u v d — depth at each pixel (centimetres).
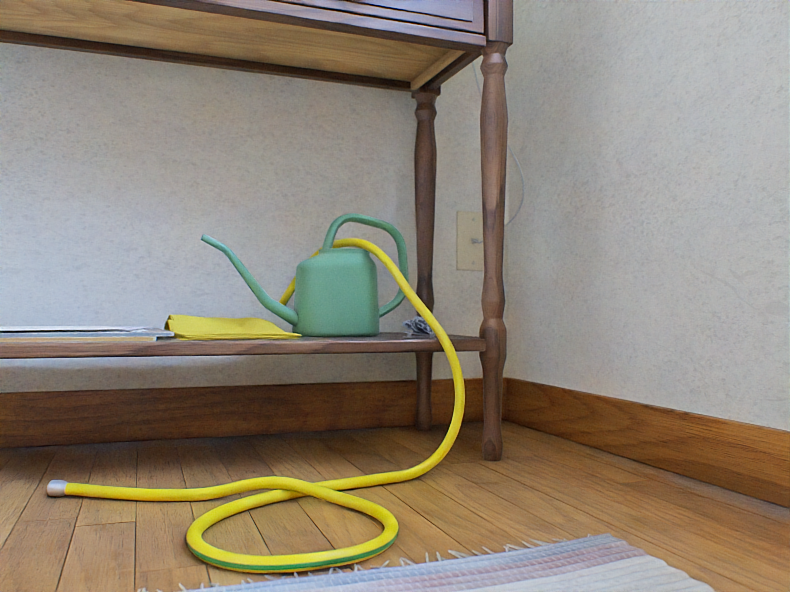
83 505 74.2
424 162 121.7
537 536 65.5
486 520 70.5
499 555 58.7
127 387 110.1
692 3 90.1
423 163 121.7
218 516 68.5
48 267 106.3
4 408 102.8
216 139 115.6
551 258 120.8
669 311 93.6
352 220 105.6
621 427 100.8
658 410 93.6
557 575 54.1
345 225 123.3
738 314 82.7
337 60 111.7
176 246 113.1
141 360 110.9
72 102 107.8
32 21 96.5
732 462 81.7
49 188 106.5
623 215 102.8
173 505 74.7
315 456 100.1
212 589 51.3
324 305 99.2
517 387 128.8
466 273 131.7
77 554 59.5
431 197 122.1
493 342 97.3
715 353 85.9
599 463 96.7
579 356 112.7
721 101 85.5
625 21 102.8
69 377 107.1
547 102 122.5
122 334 85.1
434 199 122.8
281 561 55.3
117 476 87.0
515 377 131.8
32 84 105.8
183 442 109.4
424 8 94.2
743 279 82.0
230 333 90.0
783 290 76.8
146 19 95.9
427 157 121.6
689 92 90.5
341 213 123.1
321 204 121.8
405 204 127.5
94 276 108.6
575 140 114.5
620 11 103.9
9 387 104.2
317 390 119.9
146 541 63.1
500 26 98.0
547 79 122.6
